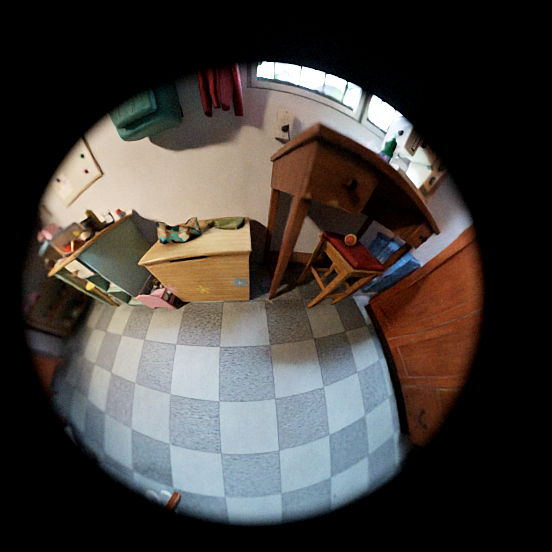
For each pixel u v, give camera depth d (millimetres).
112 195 238
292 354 509
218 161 289
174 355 472
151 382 365
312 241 724
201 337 545
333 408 325
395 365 343
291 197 457
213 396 380
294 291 746
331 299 716
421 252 328
